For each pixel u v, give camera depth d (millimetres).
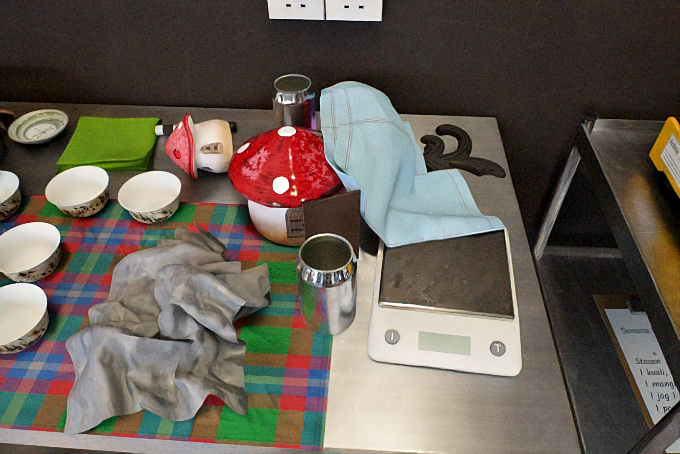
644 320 966
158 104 965
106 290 653
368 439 521
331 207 605
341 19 795
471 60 864
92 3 836
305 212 596
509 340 577
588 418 838
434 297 603
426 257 647
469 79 888
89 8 842
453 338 580
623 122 857
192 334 545
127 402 538
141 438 532
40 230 675
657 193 758
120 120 893
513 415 538
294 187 615
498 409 543
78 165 813
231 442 518
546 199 1068
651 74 859
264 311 630
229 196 778
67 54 903
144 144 853
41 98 972
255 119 922
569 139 961
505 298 602
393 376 570
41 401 549
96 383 522
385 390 558
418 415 539
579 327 960
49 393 555
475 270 632
